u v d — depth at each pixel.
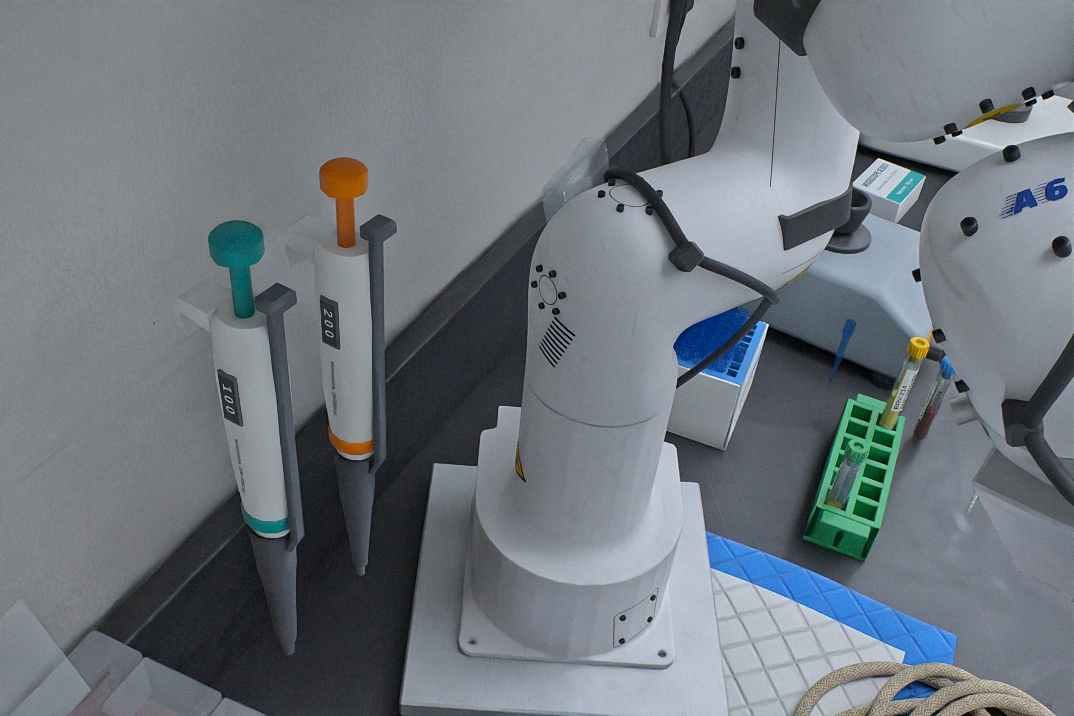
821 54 0.302
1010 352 0.274
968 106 0.290
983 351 0.280
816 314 0.839
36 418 0.416
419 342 0.682
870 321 0.815
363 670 0.599
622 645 0.599
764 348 0.874
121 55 0.389
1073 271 0.260
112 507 0.483
